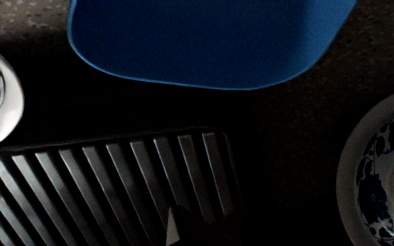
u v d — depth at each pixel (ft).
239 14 1.270
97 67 1.176
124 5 1.231
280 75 1.227
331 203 1.872
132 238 1.596
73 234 1.578
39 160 1.355
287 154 1.694
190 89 1.335
